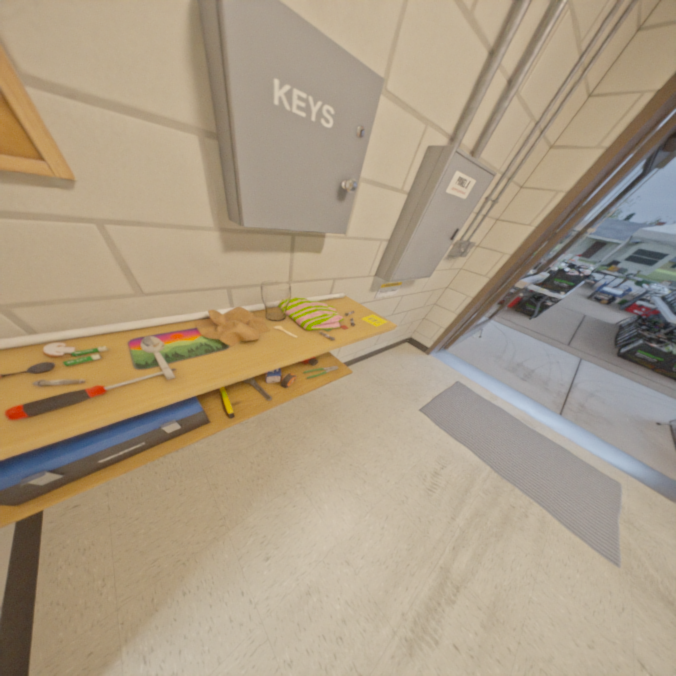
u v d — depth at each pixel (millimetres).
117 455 571
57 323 477
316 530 868
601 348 3034
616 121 926
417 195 749
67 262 415
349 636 672
